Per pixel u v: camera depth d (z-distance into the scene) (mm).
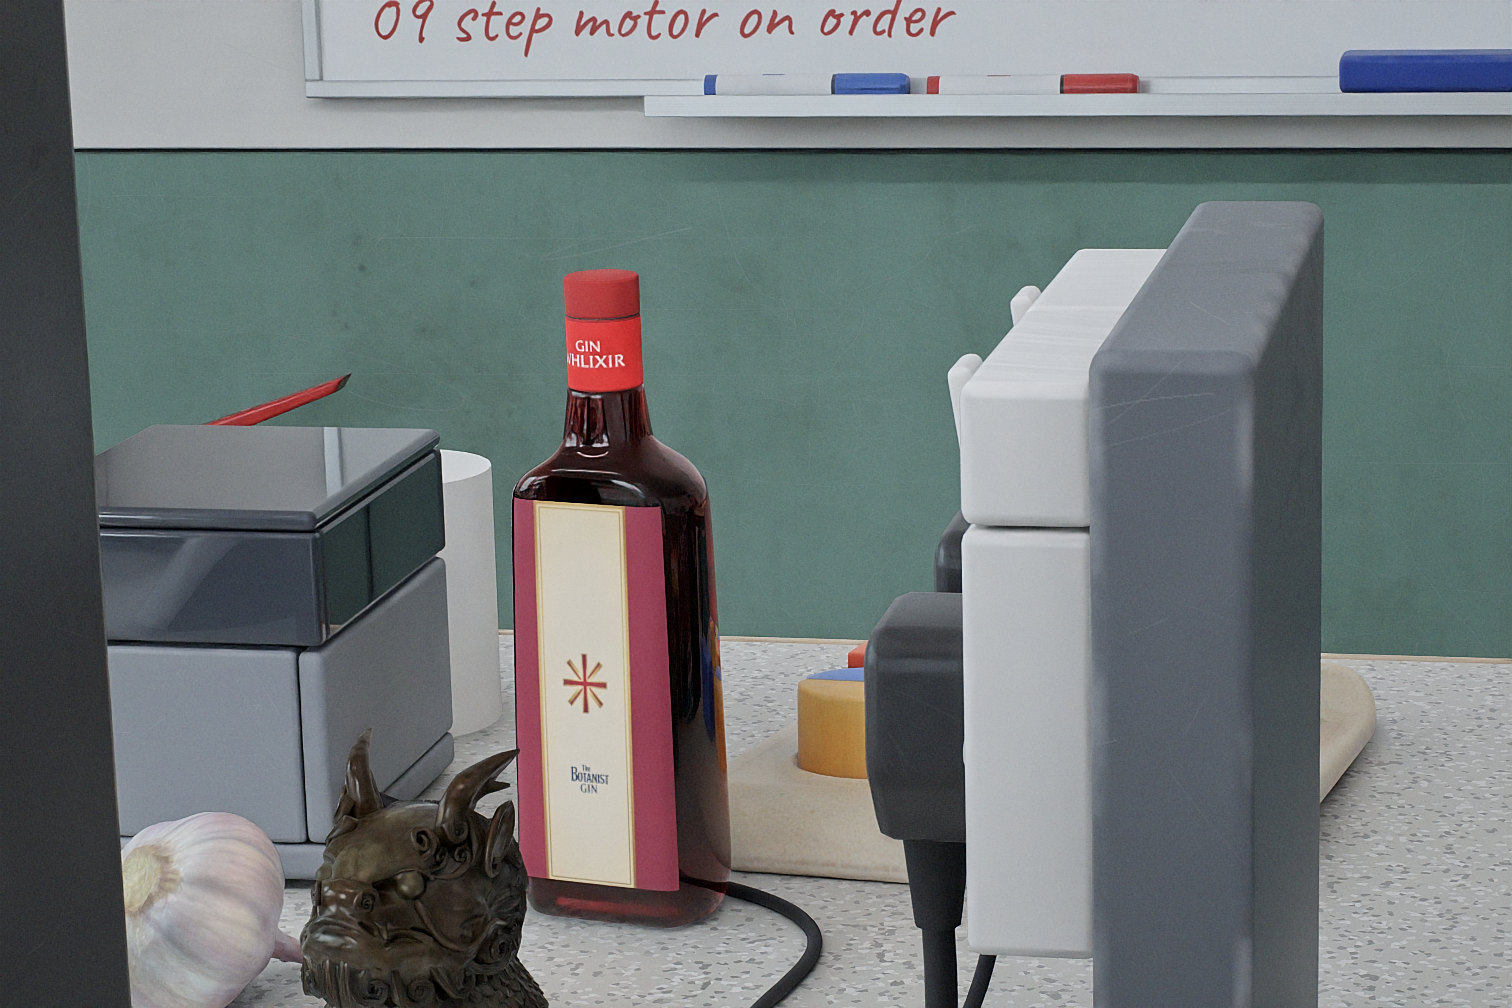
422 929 799
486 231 2484
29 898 559
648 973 955
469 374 2509
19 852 555
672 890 980
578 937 985
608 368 964
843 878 1026
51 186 561
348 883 790
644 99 2357
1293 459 749
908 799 719
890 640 712
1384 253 2358
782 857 1029
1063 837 688
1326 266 2368
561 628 976
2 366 545
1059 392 670
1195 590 657
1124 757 666
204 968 909
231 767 1024
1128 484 655
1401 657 1243
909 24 2377
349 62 2464
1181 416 650
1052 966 952
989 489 677
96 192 2539
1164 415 651
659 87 2417
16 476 551
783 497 2481
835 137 2419
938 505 2459
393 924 795
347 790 818
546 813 989
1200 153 2371
